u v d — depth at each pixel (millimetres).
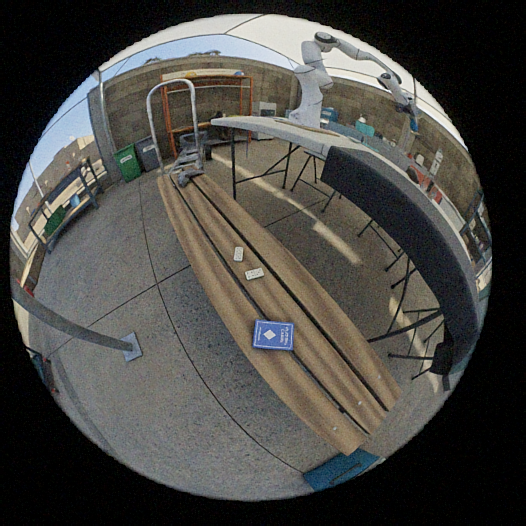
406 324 679
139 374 529
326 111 1882
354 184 345
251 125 542
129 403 388
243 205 1316
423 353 481
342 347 305
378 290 865
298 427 411
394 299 812
